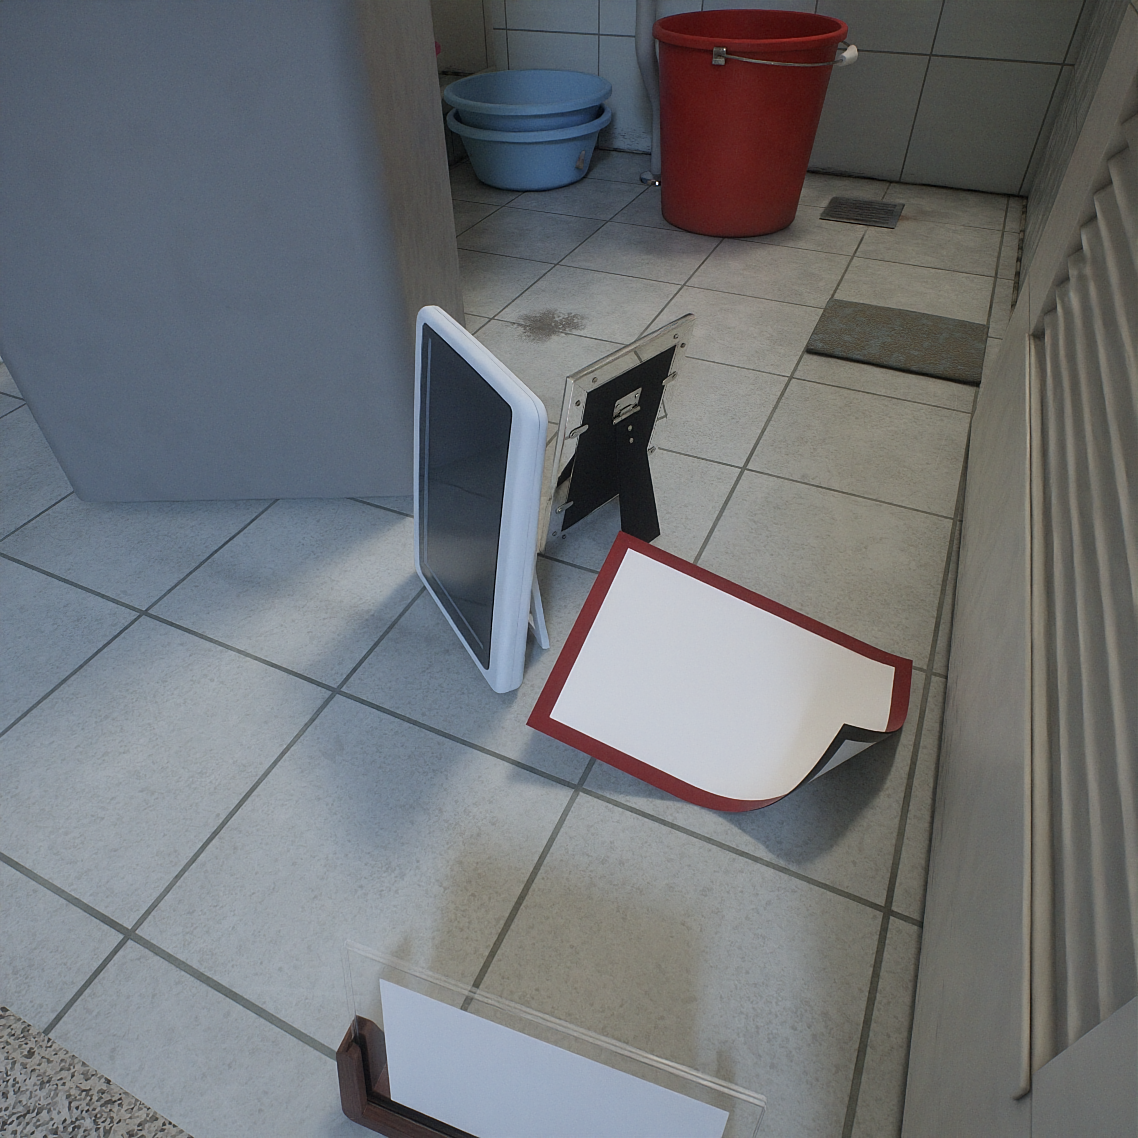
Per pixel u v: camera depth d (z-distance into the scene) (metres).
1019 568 0.434
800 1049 0.409
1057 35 1.208
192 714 0.577
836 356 0.946
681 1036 0.415
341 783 0.532
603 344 0.988
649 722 0.540
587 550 0.702
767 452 0.807
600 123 1.363
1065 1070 0.227
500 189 1.443
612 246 1.227
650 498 0.687
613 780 0.530
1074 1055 0.224
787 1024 0.418
